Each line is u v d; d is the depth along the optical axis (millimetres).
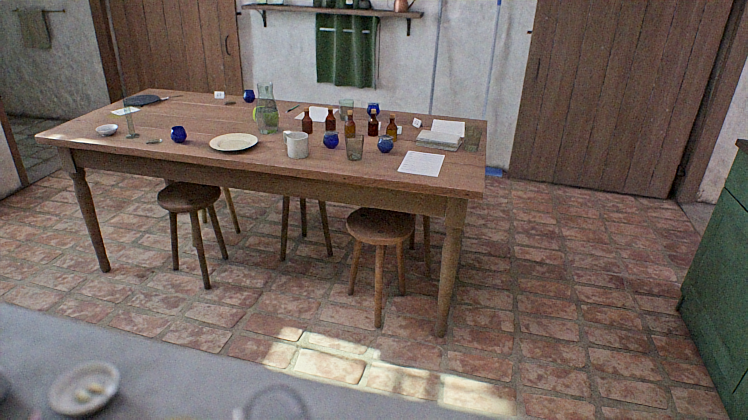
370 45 3358
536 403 1730
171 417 631
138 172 1965
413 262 2512
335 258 2523
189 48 3577
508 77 3274
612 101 3046
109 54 3730
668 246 2722
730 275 1762
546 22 2934
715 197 3213
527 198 3215
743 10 2614
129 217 2824
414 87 3460
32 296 2150
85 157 1995
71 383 657
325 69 3511
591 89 3047
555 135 3249
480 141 2013
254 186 1861
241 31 3552
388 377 1826
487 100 3318
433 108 3502
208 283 2243
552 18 2913
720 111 2895
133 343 748
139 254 2490
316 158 1793
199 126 2074
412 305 2207
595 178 3313
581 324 2121
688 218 3046
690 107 2931
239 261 2469
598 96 3055
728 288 1763
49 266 2366
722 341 1756
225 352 1911
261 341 1970
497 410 1701
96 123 2082
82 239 2599
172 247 2302
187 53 3599
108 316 2064
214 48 3540
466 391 1775
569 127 3199
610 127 3125
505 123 3432
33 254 2447
